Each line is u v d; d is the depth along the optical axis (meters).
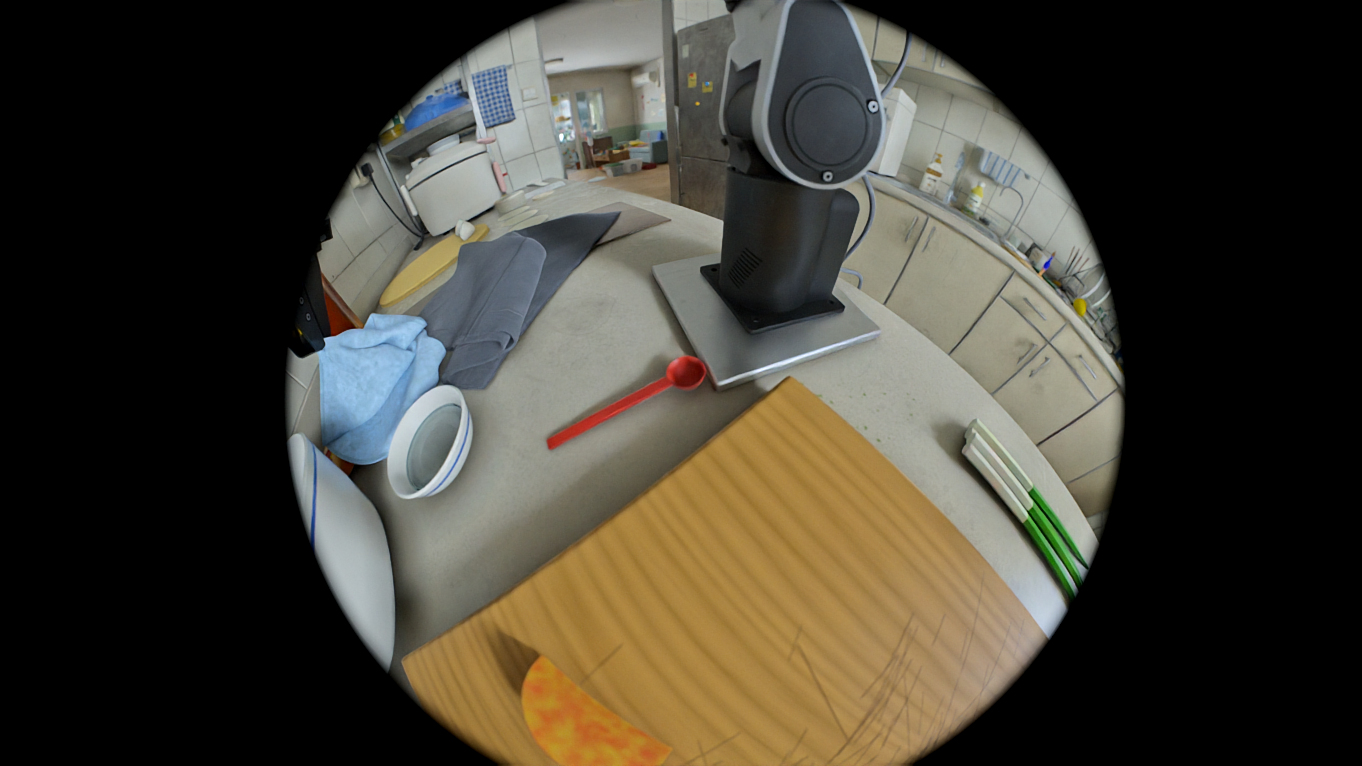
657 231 0.283
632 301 0.201
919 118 0.682
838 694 0.053
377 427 0.127
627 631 0.070
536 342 0.177
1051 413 0.605
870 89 0.051
